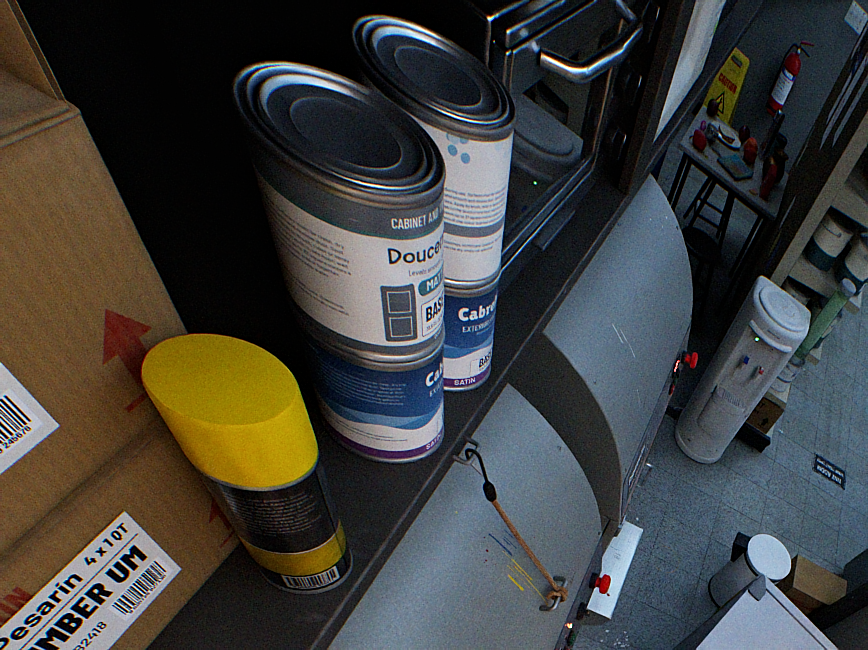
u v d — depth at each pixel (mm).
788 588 2564
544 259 689
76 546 272
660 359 1139
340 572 417
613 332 937
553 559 787
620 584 1883
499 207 415
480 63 379
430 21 389
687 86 999
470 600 636
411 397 428
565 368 846
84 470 261
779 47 4288
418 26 361
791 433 3608
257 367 268
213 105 471
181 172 496
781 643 1689
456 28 389
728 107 4448
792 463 3484
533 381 883
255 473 283
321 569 392
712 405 2676
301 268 327
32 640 269
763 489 3243
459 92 361
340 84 307
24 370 217
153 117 503
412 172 312
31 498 241
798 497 3377
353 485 462
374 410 425
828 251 2344
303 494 317
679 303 1216
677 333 1242
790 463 3474
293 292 349
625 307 976
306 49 421
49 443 239
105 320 240
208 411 249
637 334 1013
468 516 646
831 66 4316
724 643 1580
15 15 171
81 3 419
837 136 2310
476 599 644
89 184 212
